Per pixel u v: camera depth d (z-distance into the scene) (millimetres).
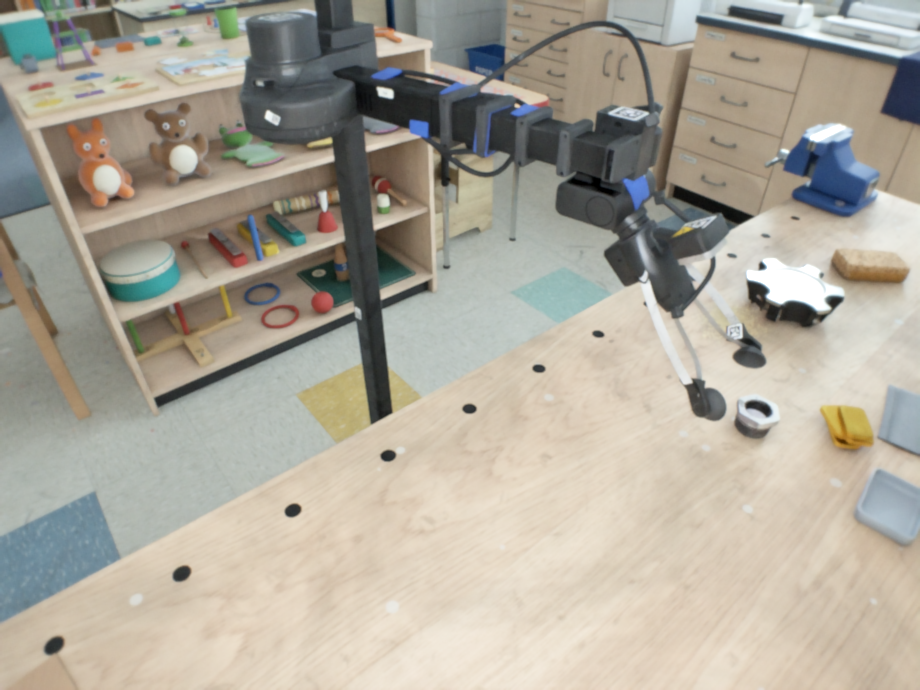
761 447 680
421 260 2265
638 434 698
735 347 825
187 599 535
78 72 1530
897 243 1069
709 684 476
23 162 3439
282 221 1898
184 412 1788
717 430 702
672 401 741
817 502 618
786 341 836
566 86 3305
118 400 1827
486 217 2652
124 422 1753
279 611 528
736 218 2753
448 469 657
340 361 1977
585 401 741
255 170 1654
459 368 1950
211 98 1790
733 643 503
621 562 567
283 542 584
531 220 2774
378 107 695
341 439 1706
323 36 729
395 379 1908
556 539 587
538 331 2106
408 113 667
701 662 491
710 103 2550
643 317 881
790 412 724
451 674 486
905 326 865
